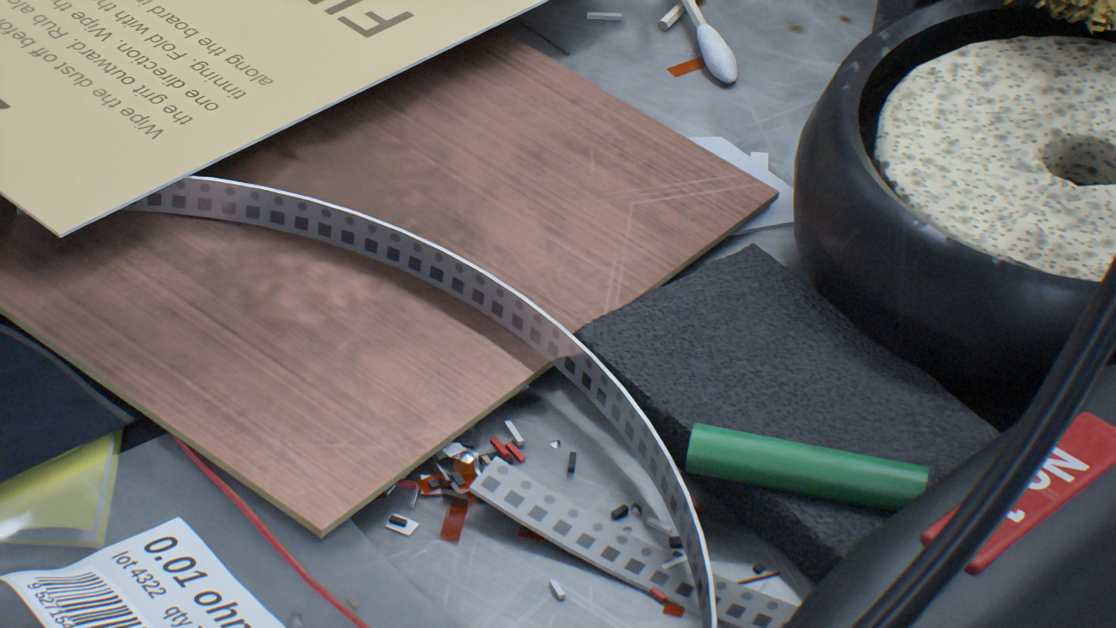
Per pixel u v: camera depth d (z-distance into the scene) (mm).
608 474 506
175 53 562
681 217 550
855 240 517
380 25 573
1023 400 506
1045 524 447
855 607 436
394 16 576
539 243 542
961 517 398
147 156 537
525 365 518
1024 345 501
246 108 550
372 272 531
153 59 560
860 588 438
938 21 555
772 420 503
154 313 520
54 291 522
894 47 549
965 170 529
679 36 600
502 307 522
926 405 507
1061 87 547
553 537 491
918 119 540
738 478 491
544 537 492
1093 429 464
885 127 536
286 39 568
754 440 491
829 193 524
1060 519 448
